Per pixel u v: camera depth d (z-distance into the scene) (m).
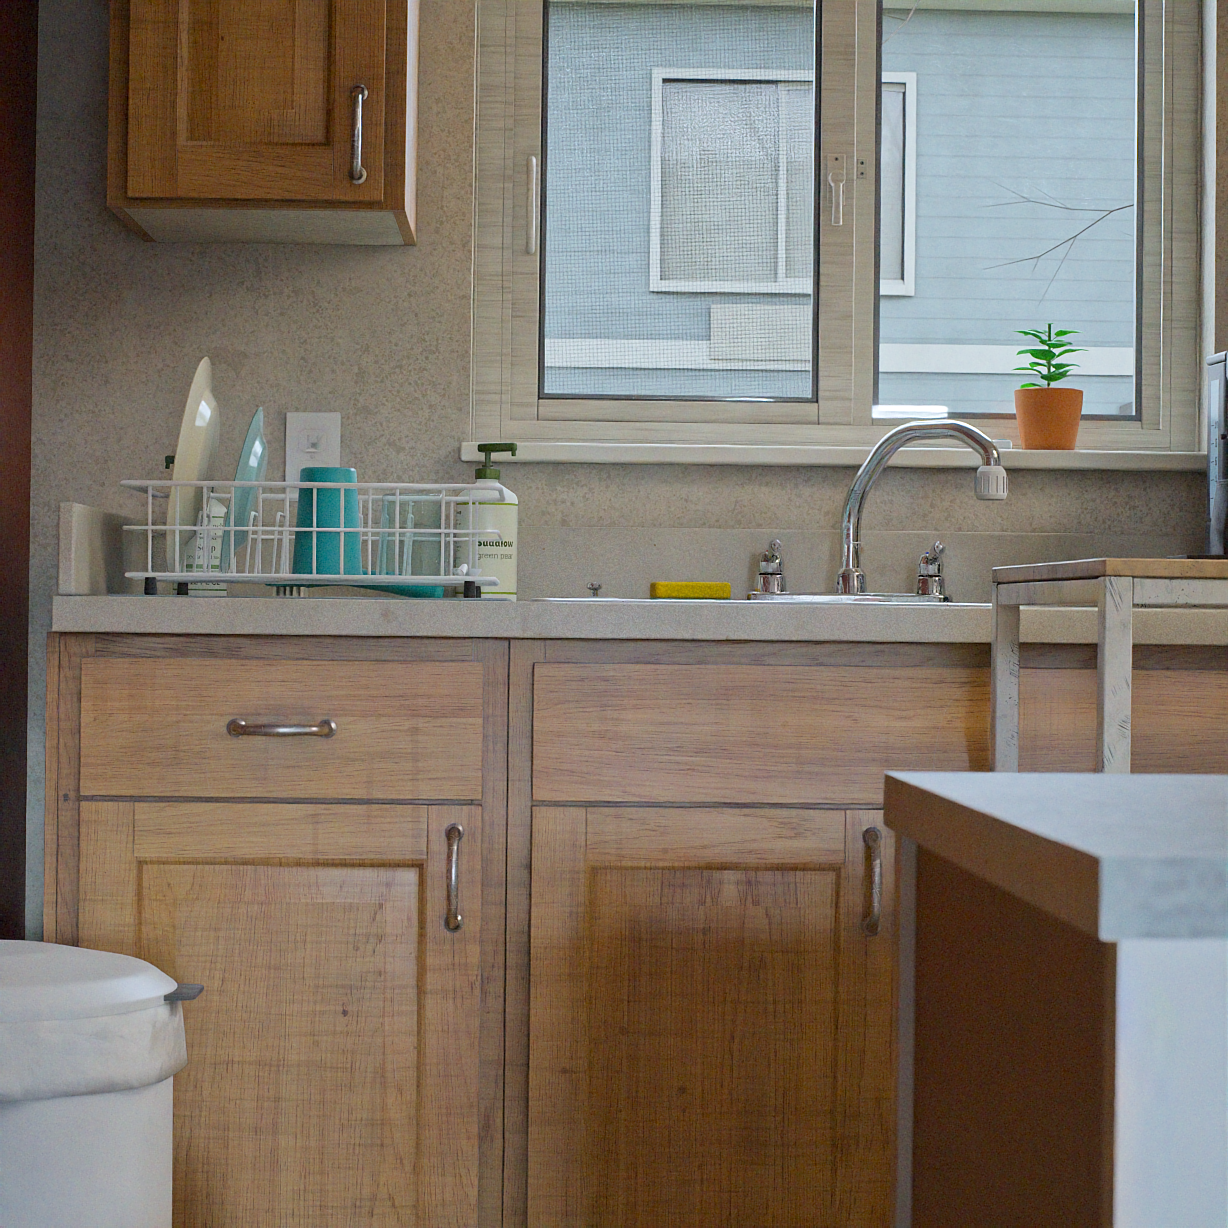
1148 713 3.017
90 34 3.600
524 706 3.018
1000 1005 0.913
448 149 3.612
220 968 2.989
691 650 3.023
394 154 3.294
